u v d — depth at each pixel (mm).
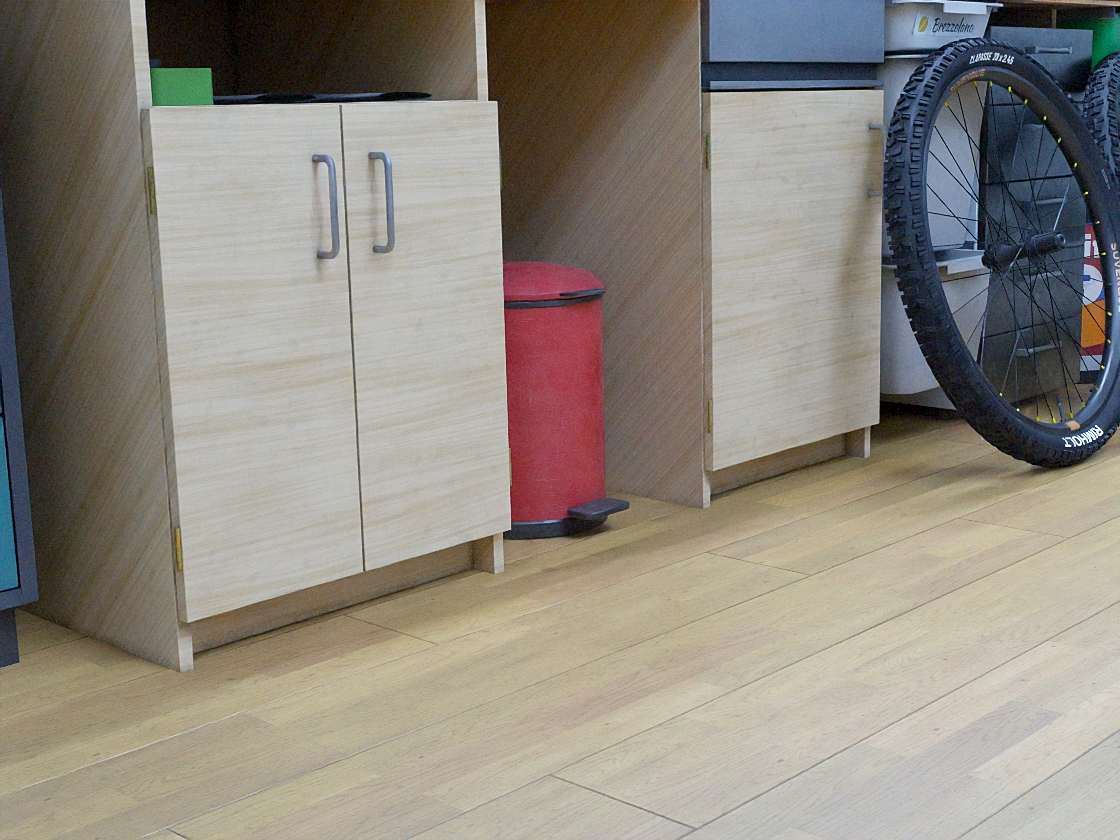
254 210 1760
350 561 1918
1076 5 3126
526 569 2148
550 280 2252
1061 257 3171
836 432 2655
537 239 2601
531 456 2274
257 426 1796
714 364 2393
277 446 1819
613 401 2540
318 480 1868
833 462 2738
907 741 1538
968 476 2610
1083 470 2630
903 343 2744
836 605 1959
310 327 1834
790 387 2543
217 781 1488
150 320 1709
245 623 1888
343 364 1876
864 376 2697
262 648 1857
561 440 2283
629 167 2440
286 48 2261
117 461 1804
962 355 2433
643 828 1367
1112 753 1497
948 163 2790
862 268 2655
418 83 2081
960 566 2109
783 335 2513
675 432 2459
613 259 2492
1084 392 3321
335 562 1901
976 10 2734
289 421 1828
